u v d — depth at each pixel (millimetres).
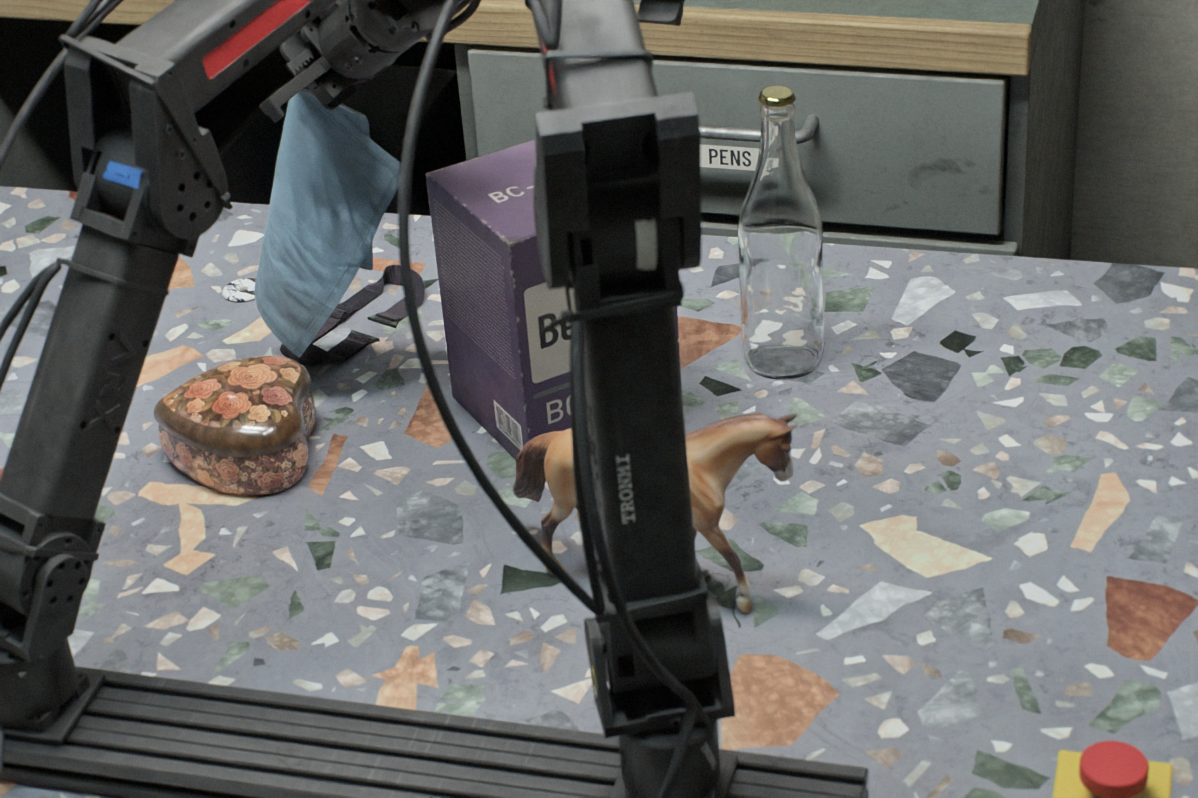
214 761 1460
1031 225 2193
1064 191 2573
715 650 1348
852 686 1522
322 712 1496
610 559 1313
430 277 2030
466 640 1591
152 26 1429
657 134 1217
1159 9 2585
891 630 1568
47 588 1437
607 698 1342
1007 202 2100
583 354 1230
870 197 2115
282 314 1827
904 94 2047
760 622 1586
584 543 1282
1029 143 2084
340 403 1863
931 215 2108
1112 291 1928
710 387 1845
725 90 2096
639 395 1270
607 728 1343
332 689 1556
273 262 1808
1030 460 1728
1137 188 2715
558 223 1210
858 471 1731
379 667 1573
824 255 2014
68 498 1445
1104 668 1519
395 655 1583
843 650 1554
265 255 1816
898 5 2049
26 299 1451
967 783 1435
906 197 2105
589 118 1183
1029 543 1640
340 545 1697
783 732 1488
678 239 1231
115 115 1449
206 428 1740
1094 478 1702
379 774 1436
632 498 1295
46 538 1439
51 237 2144
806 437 1775
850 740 1477
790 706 1509
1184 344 1850
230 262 2079
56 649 1460
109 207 1445
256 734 1480
